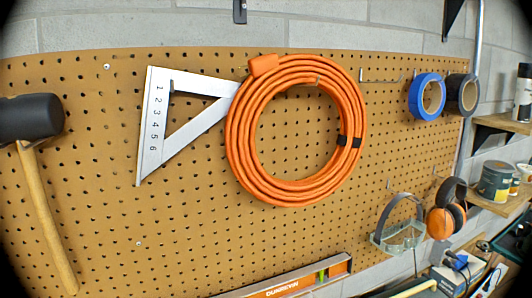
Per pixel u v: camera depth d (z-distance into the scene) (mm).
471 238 1058
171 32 390
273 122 471
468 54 707
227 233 492
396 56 552
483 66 758
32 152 292
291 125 488
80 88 337
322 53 476
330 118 521
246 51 419
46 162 339
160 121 368
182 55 405
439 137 694
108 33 355
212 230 477
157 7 375
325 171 466
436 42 634
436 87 568
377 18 538
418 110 540
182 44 401
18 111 256
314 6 473
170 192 427
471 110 611
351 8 506
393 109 588
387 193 657
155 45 386
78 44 342
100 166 372
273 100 460
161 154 378
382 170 628
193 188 442
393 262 812
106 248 405
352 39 526
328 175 450
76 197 368
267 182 414
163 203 427
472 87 613
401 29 577
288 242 561
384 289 841
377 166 614
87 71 335
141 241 427
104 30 352
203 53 393
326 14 487
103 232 397
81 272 396
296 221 554
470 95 625
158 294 465
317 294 694
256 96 368
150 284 454
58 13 322
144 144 366
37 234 353
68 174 356
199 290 500
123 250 418
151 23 375
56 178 350
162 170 413
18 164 322
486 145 889
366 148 583
